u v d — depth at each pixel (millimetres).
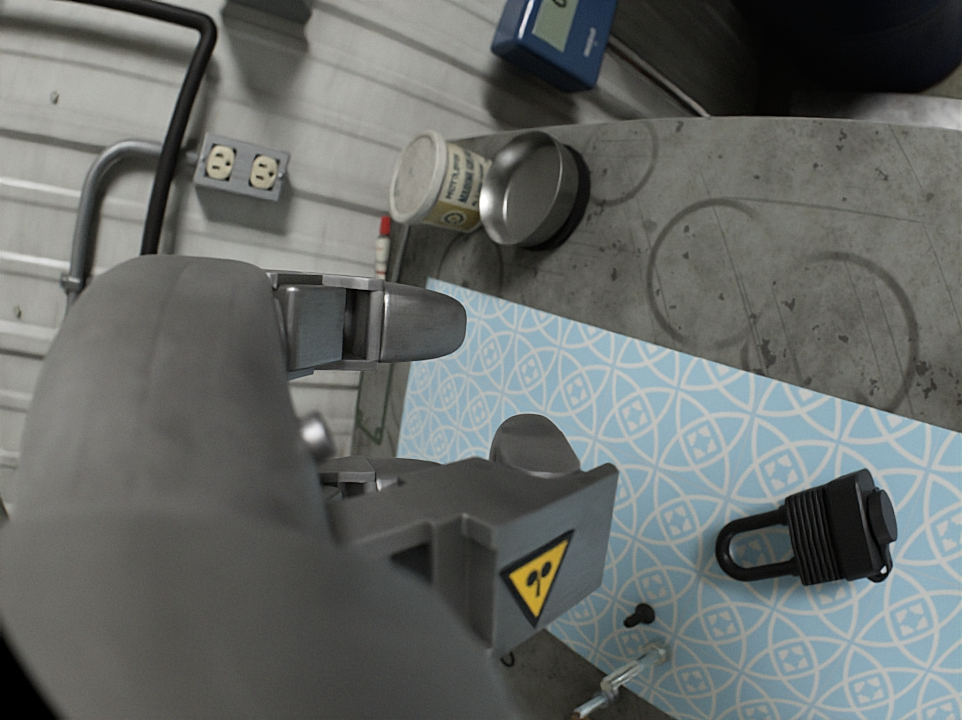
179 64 361
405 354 139
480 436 405
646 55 886
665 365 295
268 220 489
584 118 798
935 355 193
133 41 309
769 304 256
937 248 196
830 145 239
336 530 52
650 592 278
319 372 564
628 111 881
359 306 135
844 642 193
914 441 193
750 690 220
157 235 360
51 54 231
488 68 646
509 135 431
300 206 514
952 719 136
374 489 135
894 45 773
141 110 343
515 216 395
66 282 308
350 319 138
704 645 247
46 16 207
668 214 307
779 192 258
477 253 438
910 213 207
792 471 234
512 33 546
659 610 271
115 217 349
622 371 316
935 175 198
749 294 265
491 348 407
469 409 419
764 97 1209
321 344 111
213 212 437
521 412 374
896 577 185
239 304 55
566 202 339
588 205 354
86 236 314
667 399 291
